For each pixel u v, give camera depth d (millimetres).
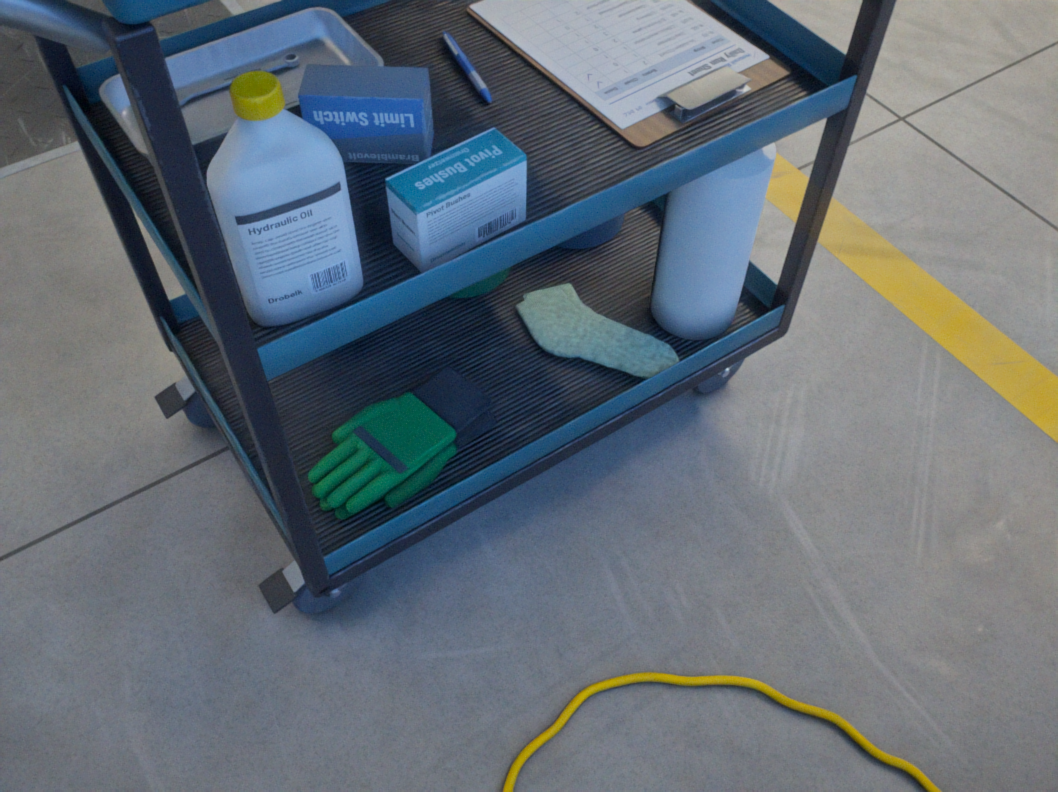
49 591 1292
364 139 993
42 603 1282
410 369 1309
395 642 1255
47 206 1732
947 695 1221
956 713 1207
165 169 649
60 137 1844
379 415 1214
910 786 1155
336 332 856
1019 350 1557
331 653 1245
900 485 1404
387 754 1170
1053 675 1238
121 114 1051
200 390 1276
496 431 1250
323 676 1227
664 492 1393
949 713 1207
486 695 1215
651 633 1266
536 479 1404
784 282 1311
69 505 1370
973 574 1321
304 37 1135
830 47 1086
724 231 1187
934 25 2097
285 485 960
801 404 1489
